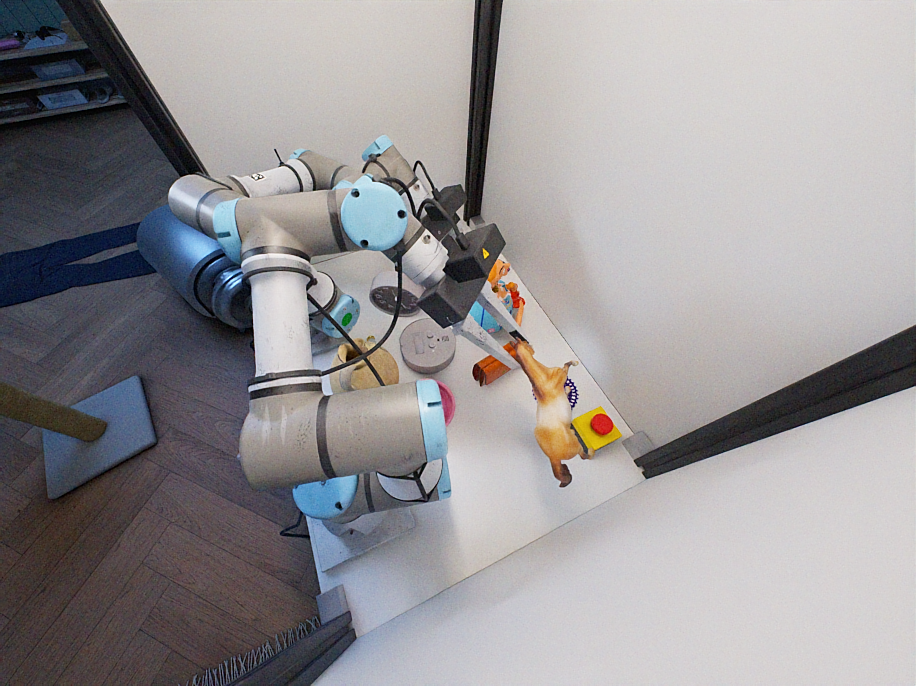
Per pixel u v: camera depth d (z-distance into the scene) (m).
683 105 0.418
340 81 0.671
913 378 0.289
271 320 0.308
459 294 0.451
